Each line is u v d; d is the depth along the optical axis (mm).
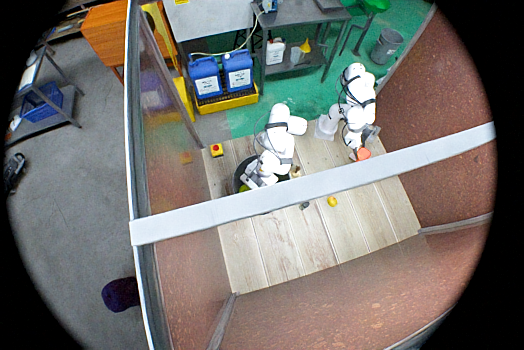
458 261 502
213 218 298
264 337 488
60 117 2252
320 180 317
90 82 2709
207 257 754
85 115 2513
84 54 2925
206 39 2947
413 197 1229
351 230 1212
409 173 1223
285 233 1211
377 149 1394
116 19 1785
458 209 926
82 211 2086
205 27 2009
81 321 1702
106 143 2366
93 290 1816
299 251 1175
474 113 744
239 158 1377
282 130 843
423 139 1065
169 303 347
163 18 1841
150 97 549
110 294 1421
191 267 534
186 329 380
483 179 760
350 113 942
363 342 334
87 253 1938
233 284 1118
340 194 1288
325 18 1790
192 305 456
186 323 390
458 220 933
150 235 290
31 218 2047
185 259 505
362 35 2593
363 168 323
